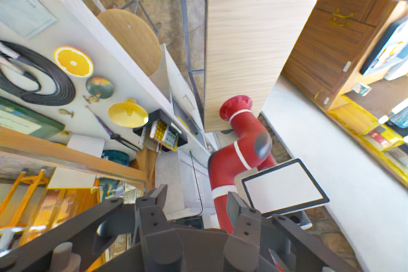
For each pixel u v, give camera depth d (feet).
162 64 3.263
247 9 1.372
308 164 3.535
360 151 3.259
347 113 3.614
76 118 1.672
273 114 4.629
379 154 2.964
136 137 2.226
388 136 2.750
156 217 0.217
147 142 2.021
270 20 1.498
